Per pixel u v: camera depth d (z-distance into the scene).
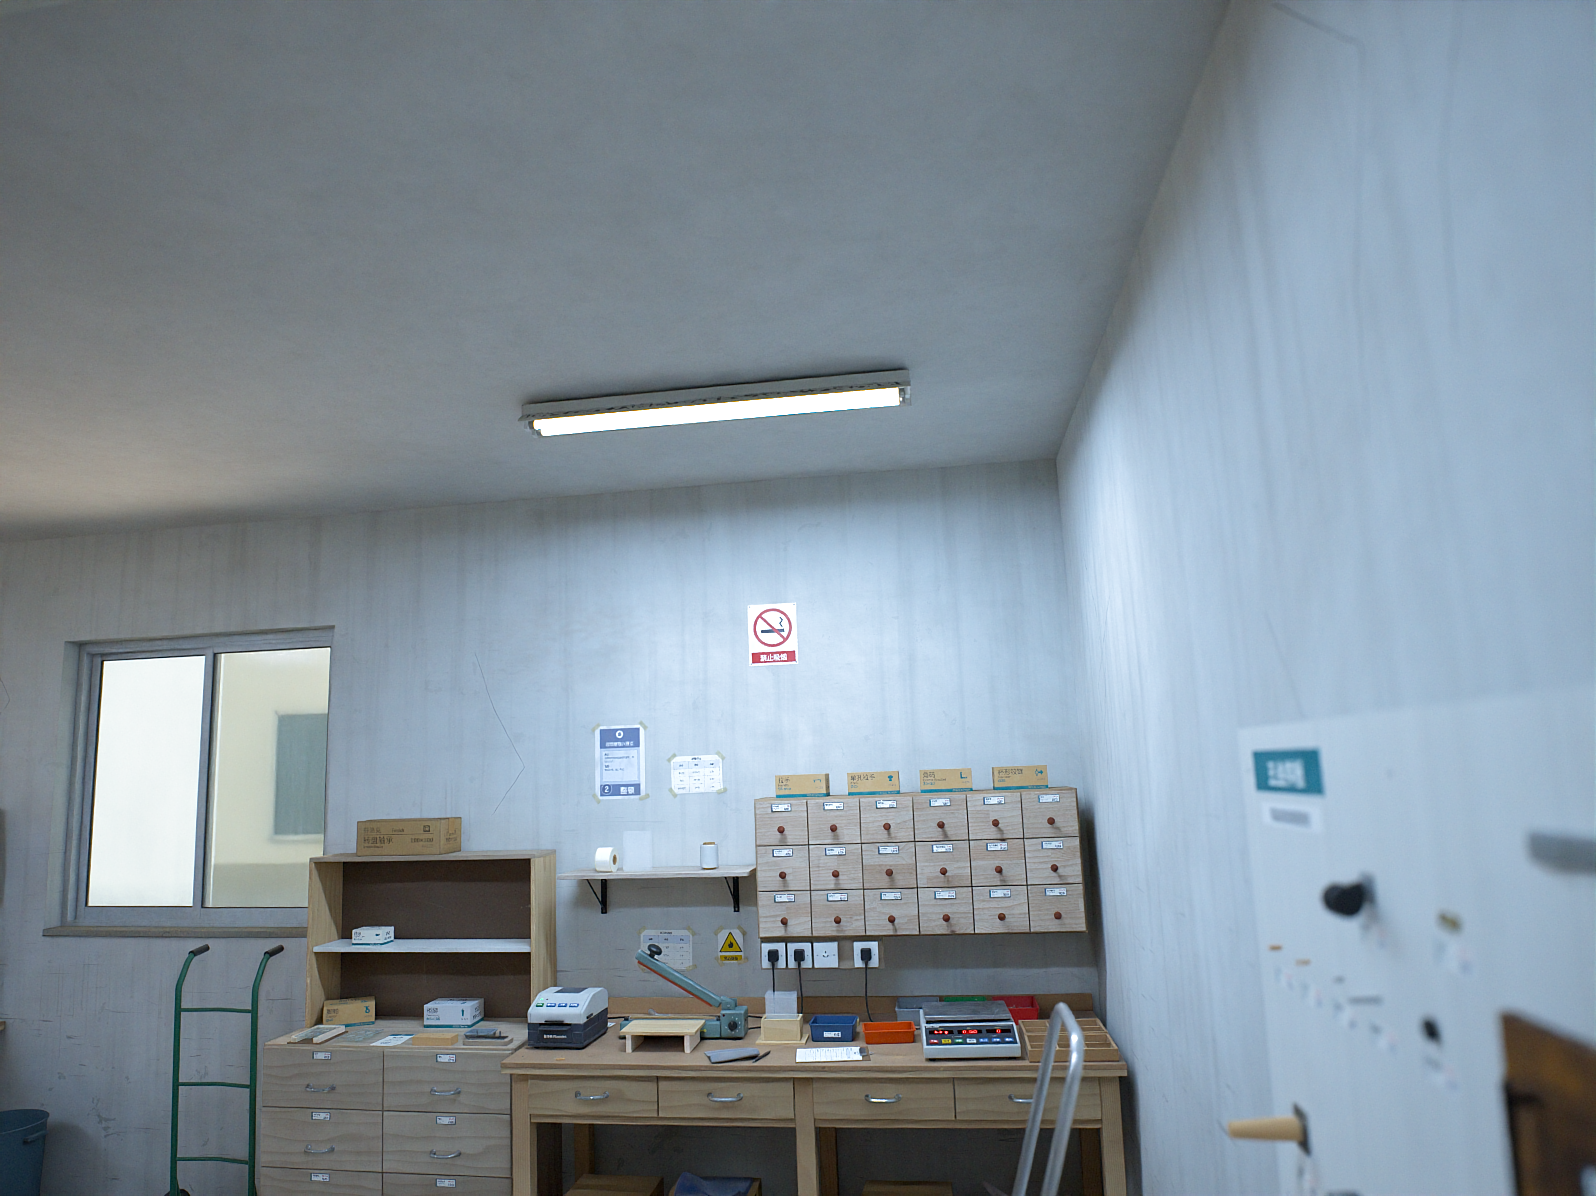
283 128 1.828
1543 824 0.836
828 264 2.429
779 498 4.205
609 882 4.045
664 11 1.588
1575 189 0.798
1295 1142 1.501
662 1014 3.765
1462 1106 0.991
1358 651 1.290
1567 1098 0.776
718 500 4.242
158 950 4.280
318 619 4.423
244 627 4.471
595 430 3.274
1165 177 2.084
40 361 2.762
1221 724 1.938
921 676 4.000
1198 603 2.055
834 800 3.682
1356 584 1.284
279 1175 3.559
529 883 4.071
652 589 4.220
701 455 3.861
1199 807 2.137
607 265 2.392
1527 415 0.890
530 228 2.214
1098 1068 3.023
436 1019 3.857
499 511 4.380
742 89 1.784
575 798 4.122
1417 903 1.075
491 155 1.944
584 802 4.114
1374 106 1.138
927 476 4.129
